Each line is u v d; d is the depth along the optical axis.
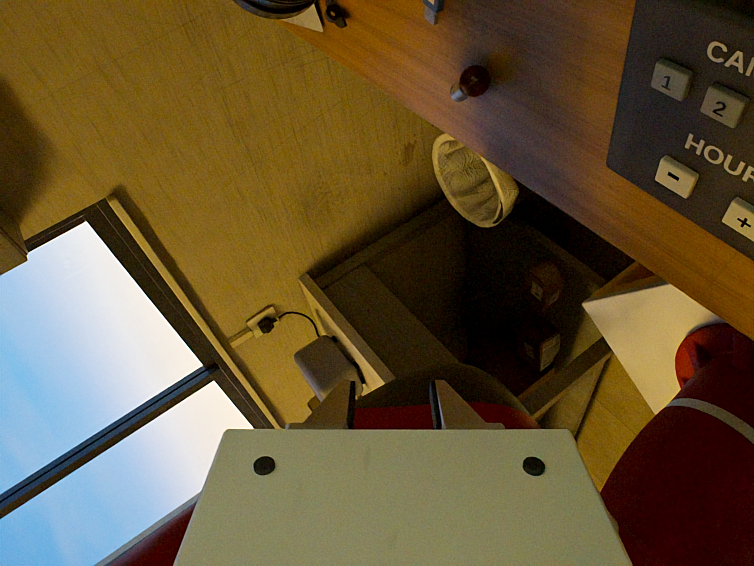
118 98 0.912
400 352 1.307
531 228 1.487
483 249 1.748
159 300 1.342
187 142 1.038
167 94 0.958
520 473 0.146
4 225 0.858
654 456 0.481
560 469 0.147
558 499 0.137
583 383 1.670
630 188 0.338
